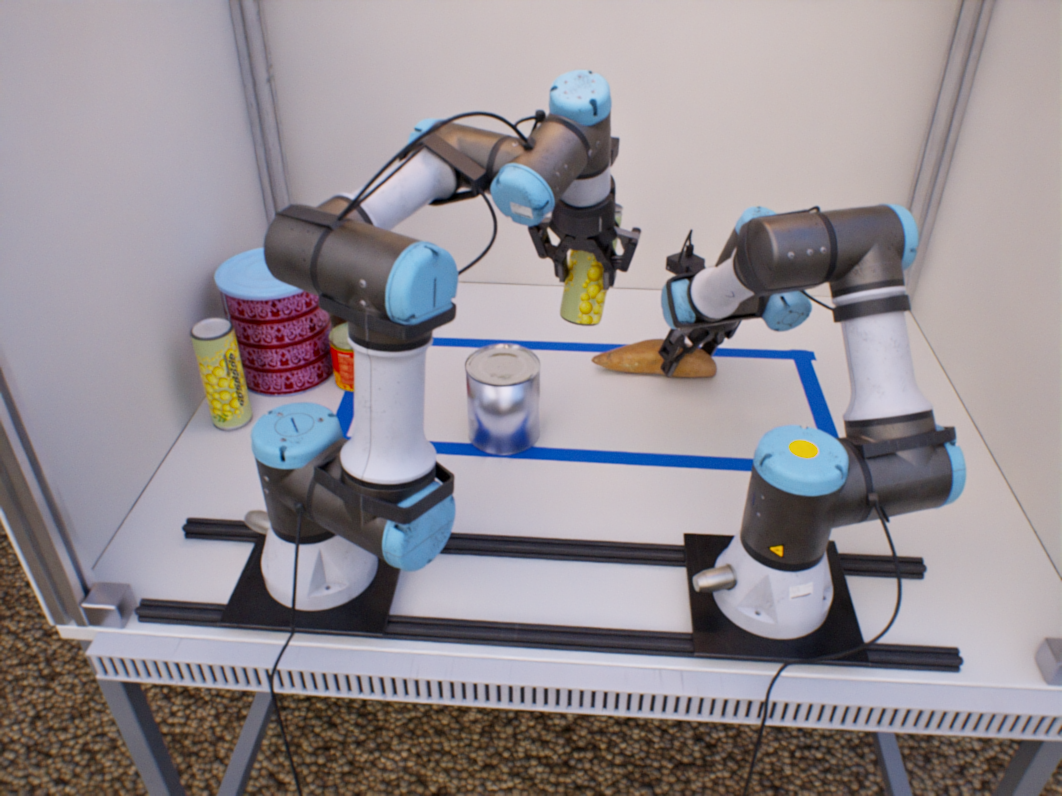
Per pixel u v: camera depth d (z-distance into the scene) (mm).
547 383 1359
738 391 1343
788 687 903
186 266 1243
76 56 951
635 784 1652
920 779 1659
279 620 936
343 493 817
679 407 1308
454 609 985
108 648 939
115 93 1034
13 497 856
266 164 1491
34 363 905
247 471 1181
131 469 1114
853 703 887
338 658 932
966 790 1640
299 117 1477
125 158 1064
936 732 904
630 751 1710
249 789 1638
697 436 1249
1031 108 1143
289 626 930
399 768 1677
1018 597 1000
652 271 1594
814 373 1385
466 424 1271
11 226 857
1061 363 1047
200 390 1308
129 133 1071
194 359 1283
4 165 842
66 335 960
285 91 1454
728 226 1533
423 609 984
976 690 899
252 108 1433
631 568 1038
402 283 697
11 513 863
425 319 728
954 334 1361
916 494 870
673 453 1217
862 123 1414
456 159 861
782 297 1089
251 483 1161
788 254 858
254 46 1376
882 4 1310
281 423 886
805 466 833
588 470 1186
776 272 863
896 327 884
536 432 1227
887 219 886
